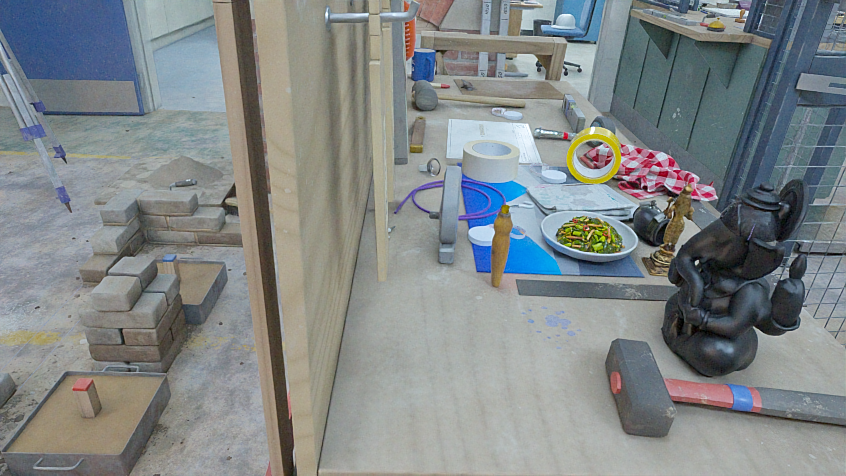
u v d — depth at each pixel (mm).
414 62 1810
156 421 1605
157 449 1533
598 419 565
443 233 805
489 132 1388
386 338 662
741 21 3332
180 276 2149
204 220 2449
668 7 3874
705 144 3291
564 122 1502
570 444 535
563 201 996
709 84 3270
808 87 1144
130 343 1700
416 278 781
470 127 1416
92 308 1654
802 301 542
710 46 2972
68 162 3288
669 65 3785
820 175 2418
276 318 826
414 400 576
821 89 1137
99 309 1635
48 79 3929
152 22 6027
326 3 460
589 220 887
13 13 3710
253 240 706
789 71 1151
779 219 588
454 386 597
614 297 760
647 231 893
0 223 2602
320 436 512
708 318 607
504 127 1431
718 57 3001
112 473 1438
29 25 3755
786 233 581
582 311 731
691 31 2944
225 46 594
